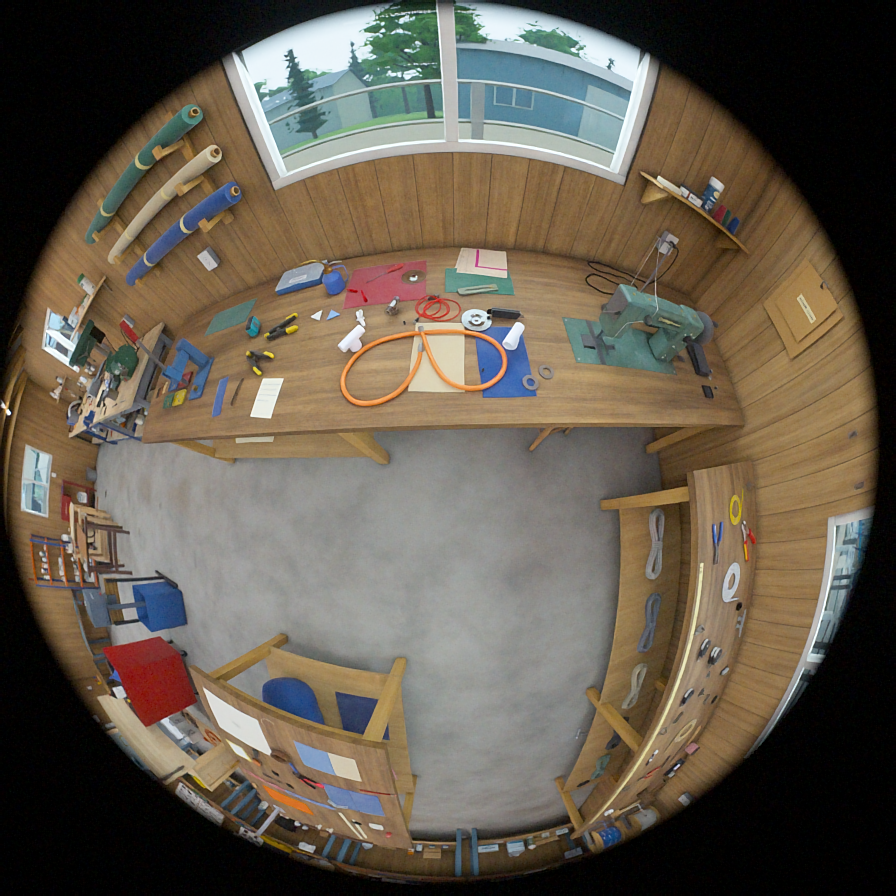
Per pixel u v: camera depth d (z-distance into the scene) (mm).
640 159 293
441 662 1132
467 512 1381
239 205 497
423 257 889
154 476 1542
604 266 871
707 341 505
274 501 1440
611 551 1255
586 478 1392
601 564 1239
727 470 576
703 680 306
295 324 823
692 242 530
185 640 1067
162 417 771
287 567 1319
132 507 1452
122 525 1386
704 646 367
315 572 1311
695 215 384
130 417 1470
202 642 1090
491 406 688
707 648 357
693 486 590
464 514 1379
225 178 341
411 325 779
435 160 511
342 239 831
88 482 1453
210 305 973
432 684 1084
